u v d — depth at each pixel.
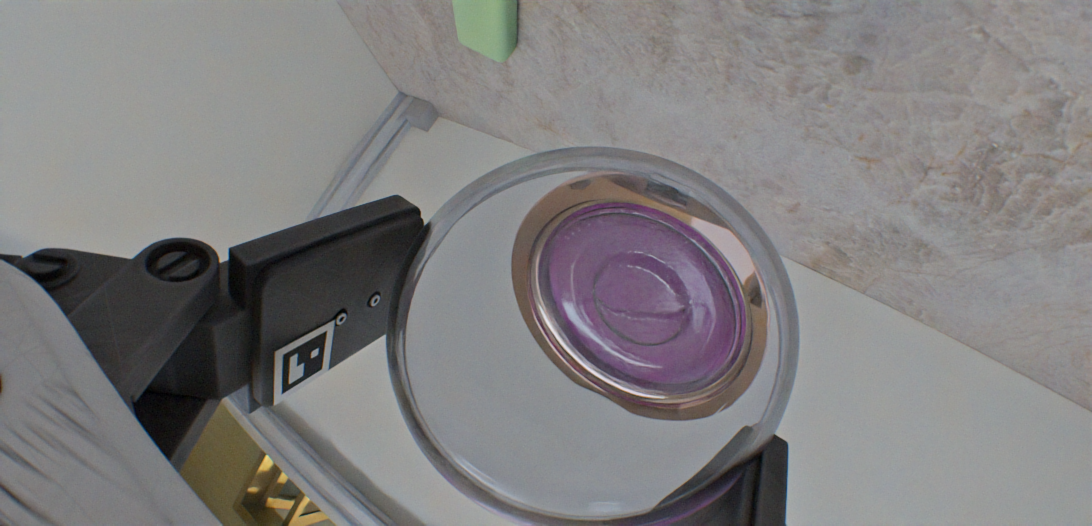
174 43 0.431
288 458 0.585
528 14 0.438
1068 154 0.225
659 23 0.364
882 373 0.502
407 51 0.632
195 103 0.486
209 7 0.447
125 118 0.417
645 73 0.430
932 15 0.223
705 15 0.331
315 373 0.083
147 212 0.483
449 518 0.547
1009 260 0.337
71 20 0.323
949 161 0.303
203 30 0.454
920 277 0.442
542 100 0.573
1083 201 0.241
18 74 0.298
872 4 0.243
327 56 0.625
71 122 0.364
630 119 0.511
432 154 0.758
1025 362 0.432
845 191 0.409
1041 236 0.292
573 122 0.582
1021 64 0.206
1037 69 0.201
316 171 0.701
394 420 0.608
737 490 0.064
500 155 0.728
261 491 1.289
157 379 0.059
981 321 0.431
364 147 0.749
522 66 0.527
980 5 0.197
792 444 0.499
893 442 0.471
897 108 0.297
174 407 0.061
